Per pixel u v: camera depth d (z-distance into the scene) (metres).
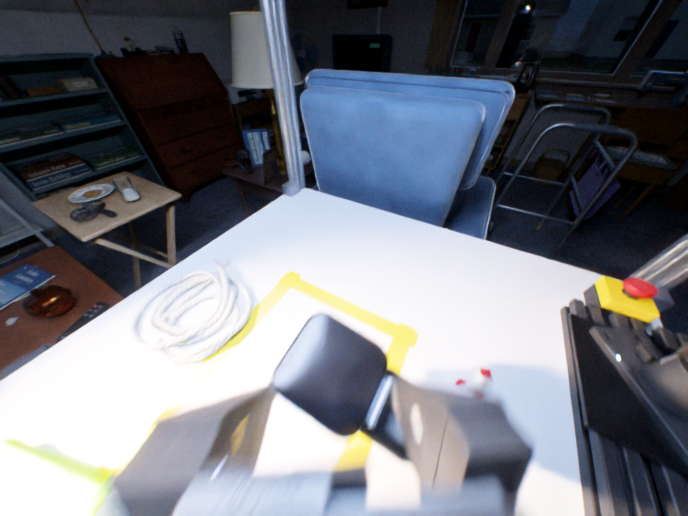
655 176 1.710
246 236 0.619
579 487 0.273
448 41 2.400
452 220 0.944
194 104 1.955
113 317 0.441
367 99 0.579
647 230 1.884
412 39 2.572
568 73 2.217
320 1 2.777
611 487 0.244
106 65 1.547
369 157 0.682
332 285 0.497
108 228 0.815
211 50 2.281
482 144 0.606
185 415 0.086
